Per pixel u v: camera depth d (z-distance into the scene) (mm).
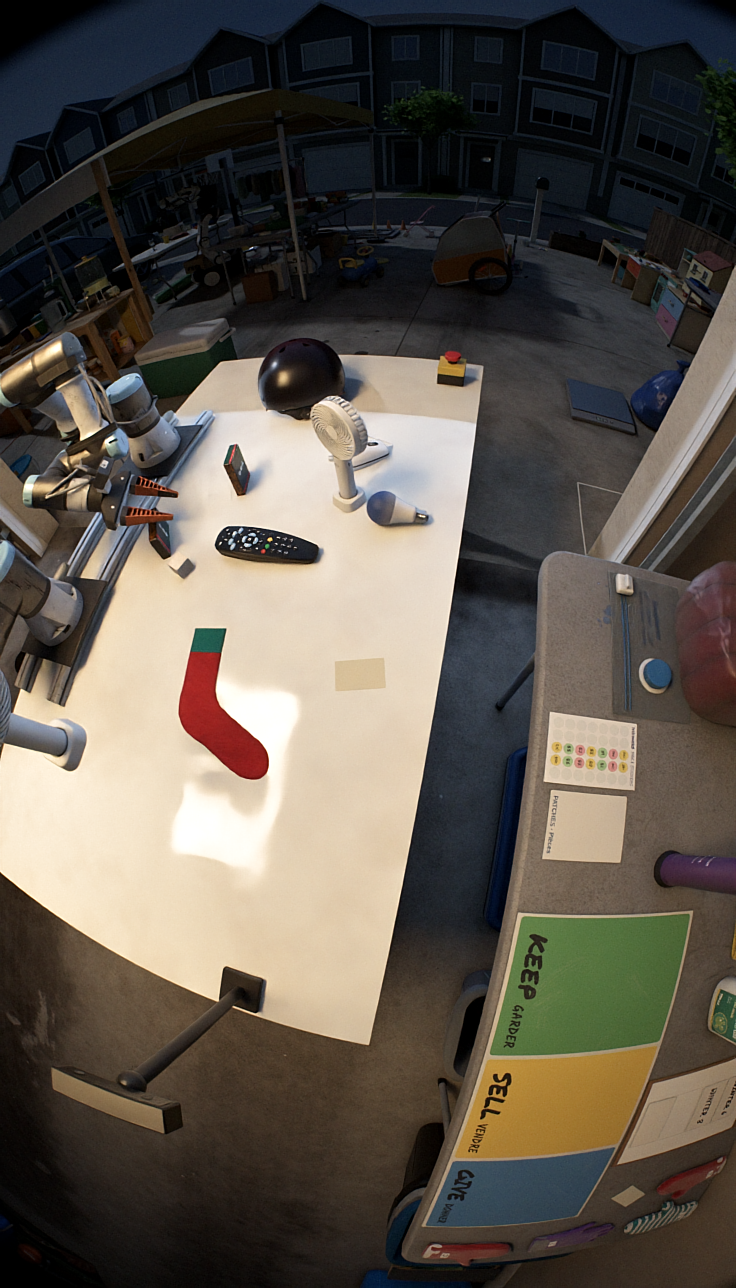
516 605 1494
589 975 429
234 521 732
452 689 1373
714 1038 350
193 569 691
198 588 675
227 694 600
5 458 2149
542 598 666
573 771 550
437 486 757
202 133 1682
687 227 2332
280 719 586
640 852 500
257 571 685
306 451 805
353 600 660
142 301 1714
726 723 543
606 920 461
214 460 809
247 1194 527
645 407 1854
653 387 1742
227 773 554
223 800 538
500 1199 239
